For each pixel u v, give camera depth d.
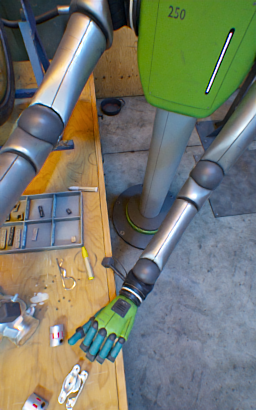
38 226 0.599
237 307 1.312
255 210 1.602
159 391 1.129
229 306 1.314
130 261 1.429
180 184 1.704
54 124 0.424
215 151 0.540
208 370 1.171
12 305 0.301
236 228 1.544
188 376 1.158
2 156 0.366
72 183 0.666
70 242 0.580
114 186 1.686
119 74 1.931
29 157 0.387
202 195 0.558
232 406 1.109
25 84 0.876
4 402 0.435
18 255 0.565
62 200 0.636
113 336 0.397
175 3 0.388
